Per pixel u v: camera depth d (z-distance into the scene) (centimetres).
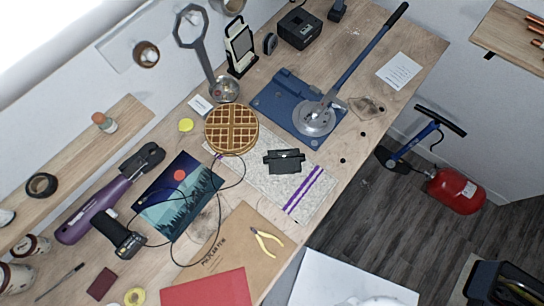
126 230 75.1
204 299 72.3
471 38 84.2
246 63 96.9
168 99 89.5
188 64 87.1
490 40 82.2
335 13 104.6
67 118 64.8
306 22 99.6
